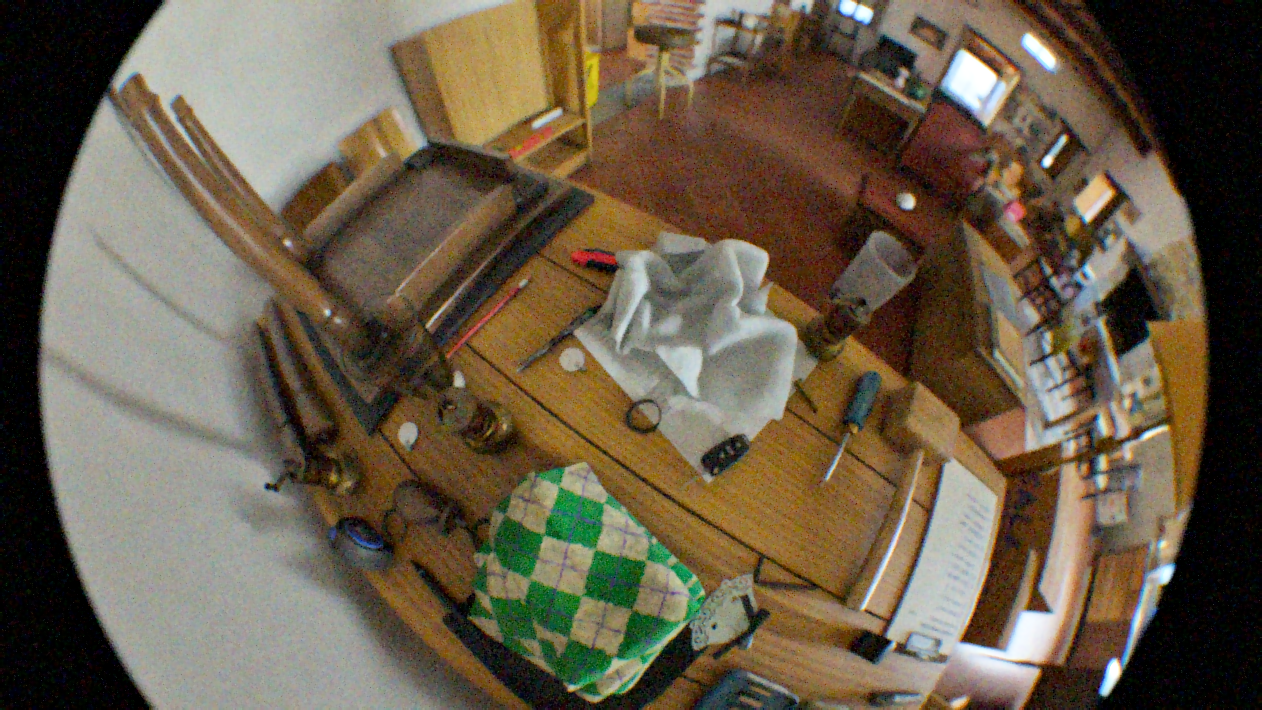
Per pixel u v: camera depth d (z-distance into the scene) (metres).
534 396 0.377
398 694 0.168
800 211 1.662
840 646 0.250
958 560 0.270
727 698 0.232
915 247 1.182
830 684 0.227
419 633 0.255
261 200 0.270
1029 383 1.238
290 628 0.133
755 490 0.337
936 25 2.064
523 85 1.277
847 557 0.299
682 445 0.357
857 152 2.111
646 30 1.458
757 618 0.274
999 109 2.335
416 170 0.521
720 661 0.257
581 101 1.388
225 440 0.223
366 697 0.134
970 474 0.323
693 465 0.349
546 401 0.375
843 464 0.346
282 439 0.293
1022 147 2.388
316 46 0.399
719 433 0.363
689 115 2.091
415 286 0.361
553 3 0.891
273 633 0.109
